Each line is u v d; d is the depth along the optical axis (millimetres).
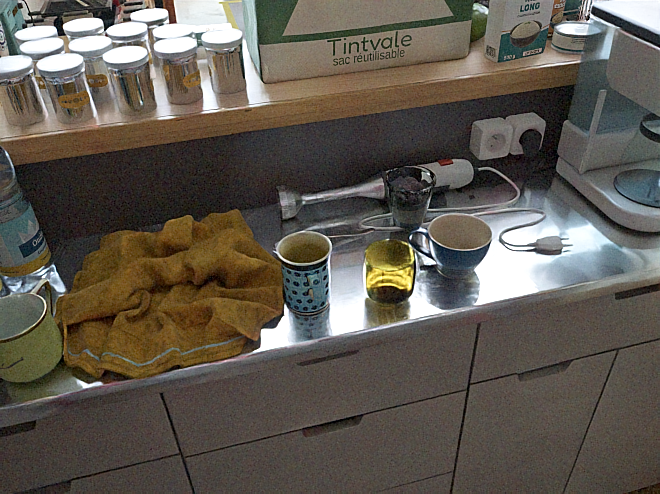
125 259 962
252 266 902
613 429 1261
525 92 1123
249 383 882
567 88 1142
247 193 1099
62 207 1021
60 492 923
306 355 851
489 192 1136
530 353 1019
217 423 917
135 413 857
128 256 966
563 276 932
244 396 896
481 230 944
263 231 1059
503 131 1112
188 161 1030
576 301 966
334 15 1004
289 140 1056
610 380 1139
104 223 1060
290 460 1025
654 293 1008
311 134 1060
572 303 967
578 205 1090
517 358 1018
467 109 1113
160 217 1082
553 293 911
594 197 1069
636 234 1013
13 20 1681
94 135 946
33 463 865
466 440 1135
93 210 1039
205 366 813
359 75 1081
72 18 2010
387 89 1030
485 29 1167
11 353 742
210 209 1099
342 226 1063
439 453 1138
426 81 1047
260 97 1016
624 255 969
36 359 764
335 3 991
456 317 886
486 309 893
